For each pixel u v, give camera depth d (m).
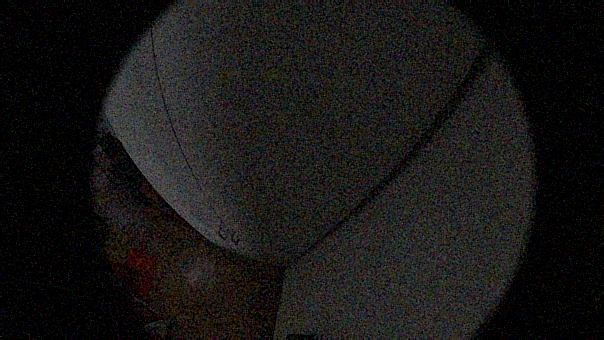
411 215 0.163
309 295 0.436
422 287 0.106
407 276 0.132
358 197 0.261
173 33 0.071
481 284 0.051
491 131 0.071
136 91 0.115
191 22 0.069
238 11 0.071
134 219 1.040
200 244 1.304
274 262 1.213
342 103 0.140
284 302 0.882
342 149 0.186
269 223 0.419
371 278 0.193
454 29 0.053
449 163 0.121
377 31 0.080
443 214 0.116
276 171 0.235
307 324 0.349
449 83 0.094
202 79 0.123
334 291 0.287
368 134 0.163
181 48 0.088
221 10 0.067
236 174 0.256
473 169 0.090
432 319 0.075
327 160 0.204
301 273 0.658
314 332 0.283
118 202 0.996
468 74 0.089
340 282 0.279
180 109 0.153
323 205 0.297
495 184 0.065
